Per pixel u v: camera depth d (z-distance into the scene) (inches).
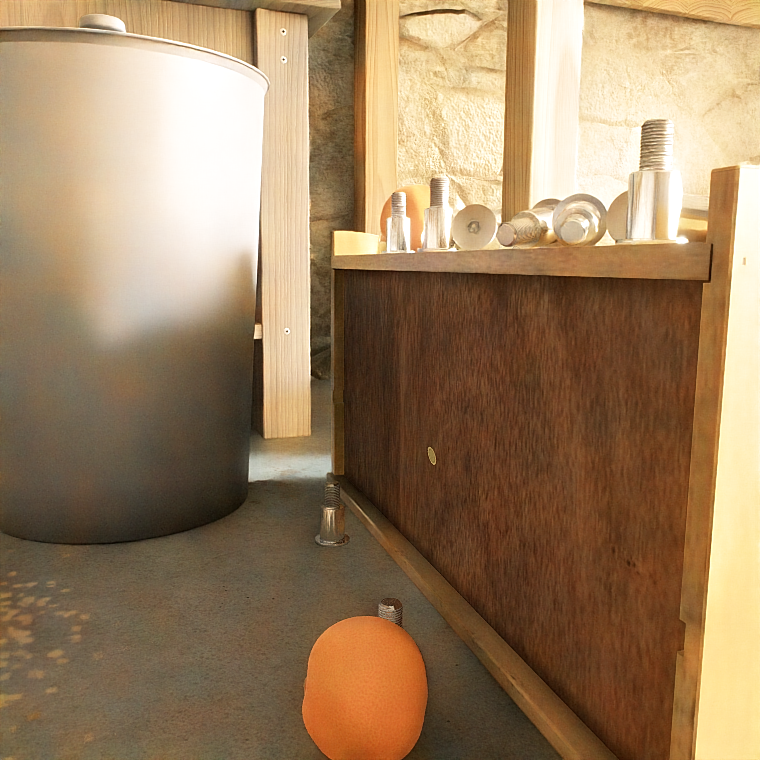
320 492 27.68
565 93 31.99
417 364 20.55
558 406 13.61
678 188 11.13
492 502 16.39
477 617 17.15
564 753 12.78
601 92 59.54
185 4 32.42
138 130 20.43
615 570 12.14
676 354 10.54
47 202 20.24
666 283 10.69
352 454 27.46
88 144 20.06
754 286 9.14
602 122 59.96
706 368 9.44
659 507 11.03
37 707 14.22
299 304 35.55
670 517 10.80
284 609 18.31
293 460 32.16
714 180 9.18
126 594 19.08
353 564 21.07
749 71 64.59
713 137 64.19
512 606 15.67
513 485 15.42
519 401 15.03
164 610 18.22
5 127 19.94
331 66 51.47
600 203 14.00
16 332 21.15
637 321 11.35
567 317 13.21
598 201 14.00
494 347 16.00
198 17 32.68
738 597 9.79
